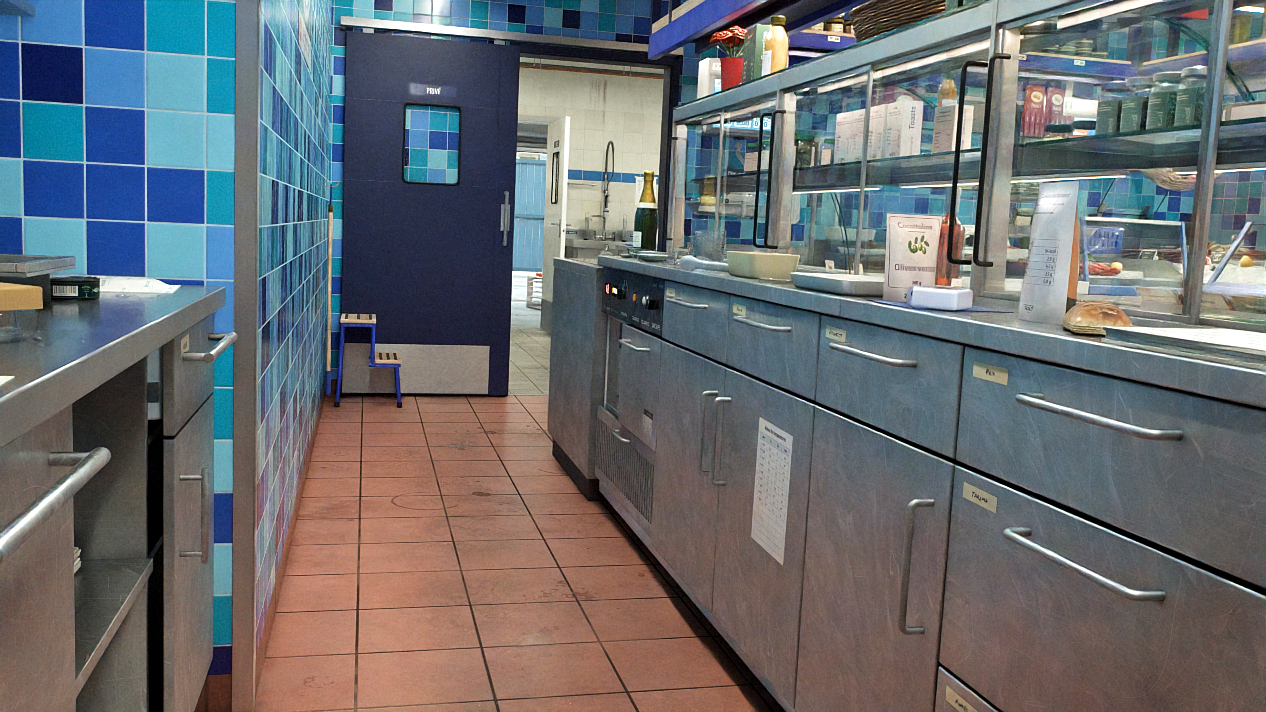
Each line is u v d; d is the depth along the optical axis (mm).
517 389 6801
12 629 914
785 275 2543
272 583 2717
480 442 5123
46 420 1001
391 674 2481
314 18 4219
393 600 2960
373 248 6188
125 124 2060
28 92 2013
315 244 4668
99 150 2054
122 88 2051
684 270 2833
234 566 2206
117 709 1706
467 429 5425
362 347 6239
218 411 2164
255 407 2179
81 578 1581
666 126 6595
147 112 2067
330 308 5620
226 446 2176
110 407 1649
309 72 3942
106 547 1672
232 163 2114
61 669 1068
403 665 2534
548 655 2634
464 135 6235
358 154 6106
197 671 1973
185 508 1803
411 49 6106
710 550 2641
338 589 3026
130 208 2080
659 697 2428
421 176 6251
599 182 10801
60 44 2017
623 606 3000
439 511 3882
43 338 1178
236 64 2092
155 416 1702
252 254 2141
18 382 889
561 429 4602
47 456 1006
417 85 6137
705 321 2715
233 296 2145
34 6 1949
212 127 2098
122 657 1698
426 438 5155
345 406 5907
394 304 6255
